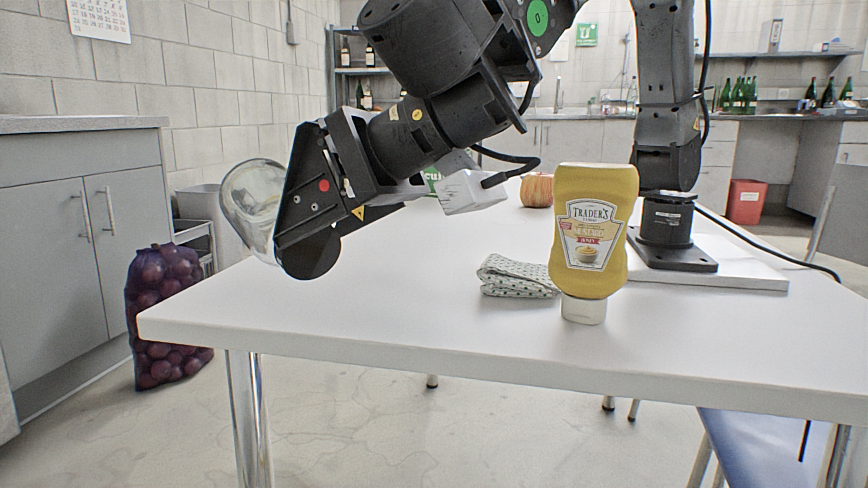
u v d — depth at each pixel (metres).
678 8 0.505
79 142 1.546
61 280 1.512
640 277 0.562
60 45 2.075
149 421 1.500
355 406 1.578
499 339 0.421
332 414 1.537
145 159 1.814
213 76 3.068
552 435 1.440
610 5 4.394
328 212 0.374
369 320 0.458
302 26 4.183
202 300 0.505
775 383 0.354
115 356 1.809
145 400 1.608
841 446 0.409
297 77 4.146
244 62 3.384
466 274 0.587
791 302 0.504
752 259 0.604
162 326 0.462
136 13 2.456
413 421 1.503
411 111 0.355
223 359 1.874
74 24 2.127
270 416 1.526
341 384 1.705
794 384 0.352
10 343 1.372
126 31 2.397
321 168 0.373
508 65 0.369
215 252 2.625
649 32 0.531
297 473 1.287
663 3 0.507
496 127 0.352
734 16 4.206
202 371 1.787
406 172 0.382
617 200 0.417
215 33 3.064
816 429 0.783
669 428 1.473
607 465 1.318
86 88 2.206
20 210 1.378
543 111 4.712
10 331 1.370
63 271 1.517
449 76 0.315
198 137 2.962
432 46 0.301
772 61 4.221
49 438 1.421
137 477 1.271
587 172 0.420
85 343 1.607
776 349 0.404
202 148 3.003
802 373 0.367
